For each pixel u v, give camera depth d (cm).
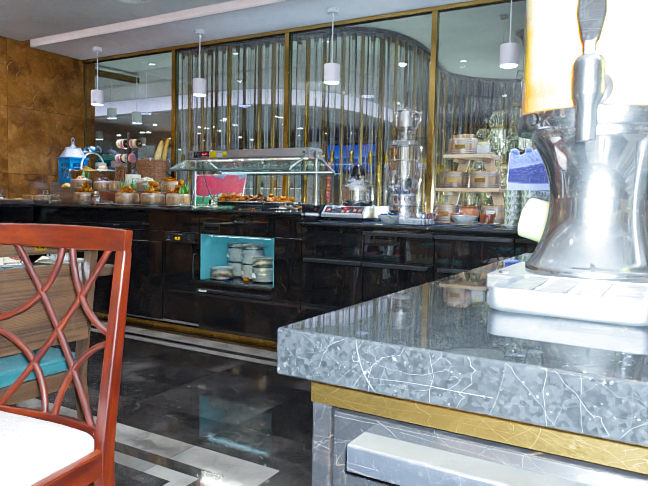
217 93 541.4
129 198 469.7
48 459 121.9
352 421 49.2
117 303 137.7
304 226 386.2
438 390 42.7
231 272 438.6
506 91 662.8
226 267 441.6
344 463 49.8
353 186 395.0
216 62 538.8
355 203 395.5
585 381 37.7
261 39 511.1
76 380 145.6
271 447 242.9
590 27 60.9
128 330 451.9
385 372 44.8
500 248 321.6
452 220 363.1
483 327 51.4
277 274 396.2
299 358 48.6
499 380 40.5
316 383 50.7
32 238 154.9
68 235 151.3
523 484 40.1
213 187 507.0
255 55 526.1
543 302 57.0
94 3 434.3
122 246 138.7
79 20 476.9
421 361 43.3
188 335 439.6
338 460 50.1
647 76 65.7
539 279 67.6
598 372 38.1
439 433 45.6
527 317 56.5
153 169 523.5
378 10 426.9
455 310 59.4
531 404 39.5
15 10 454.7
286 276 392.7
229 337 425.9
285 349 49.3
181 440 248.0
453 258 335.0
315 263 380.9
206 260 435.0
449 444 45.1
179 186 466.0
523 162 390.1
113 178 563.7
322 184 494.1
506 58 360.4
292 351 48.9
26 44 550.1
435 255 340.3
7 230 156.2
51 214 512.7
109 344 137.3
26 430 128.4
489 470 42.1
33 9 451.4
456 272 331.4
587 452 40.1
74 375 146.1
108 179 530.5
